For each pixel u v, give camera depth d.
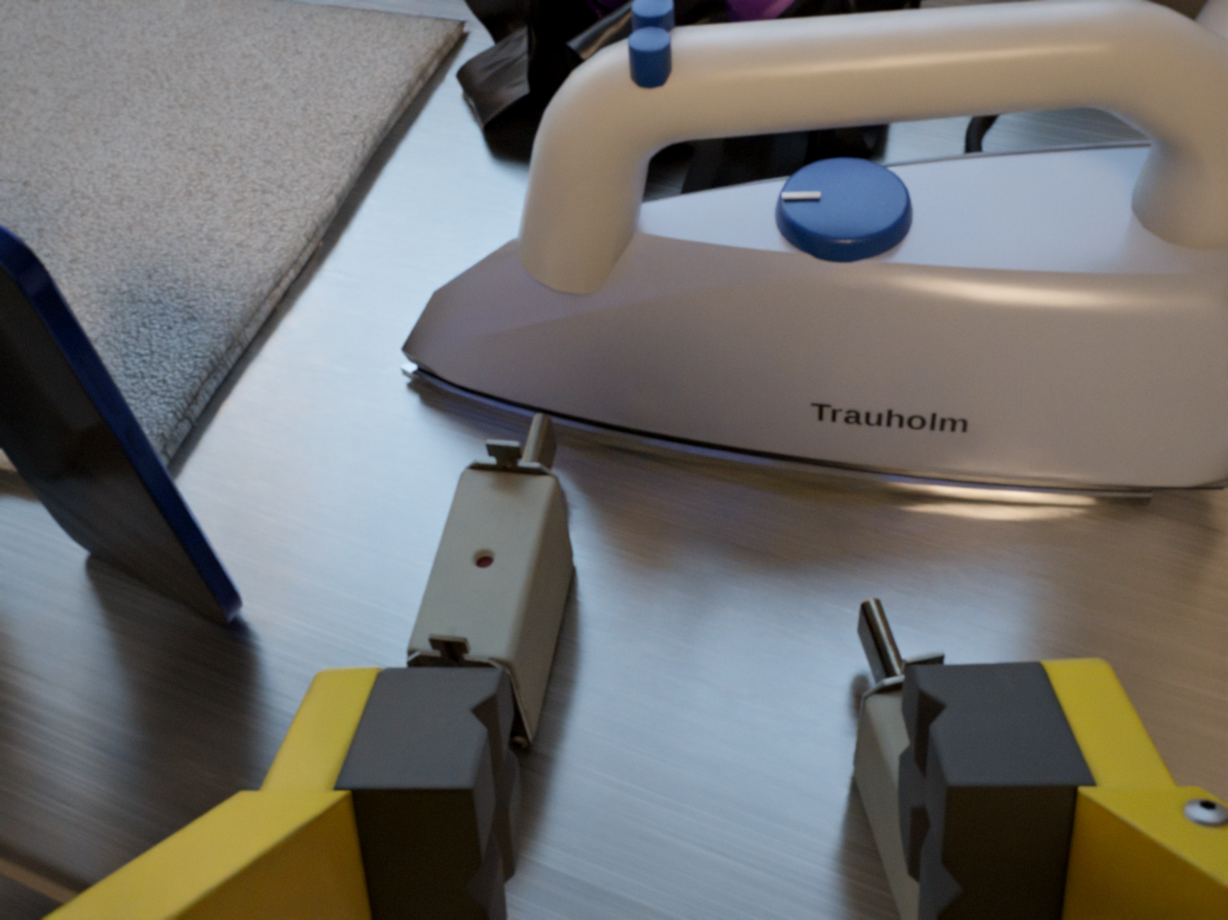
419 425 0.455
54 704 0.396
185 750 0.383
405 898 0.089
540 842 0.355
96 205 0.532
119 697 0.396
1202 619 0.381
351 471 0.444
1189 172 0.355
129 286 0.499
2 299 0.296
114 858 0.363
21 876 0.383
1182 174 0.357
